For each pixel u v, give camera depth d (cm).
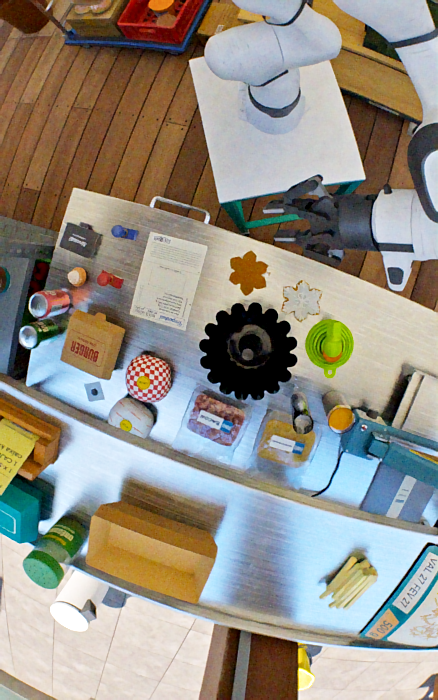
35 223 187.9
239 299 94.5
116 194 180.7
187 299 95.7
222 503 51.3
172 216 93.0
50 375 104.0
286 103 74.3
